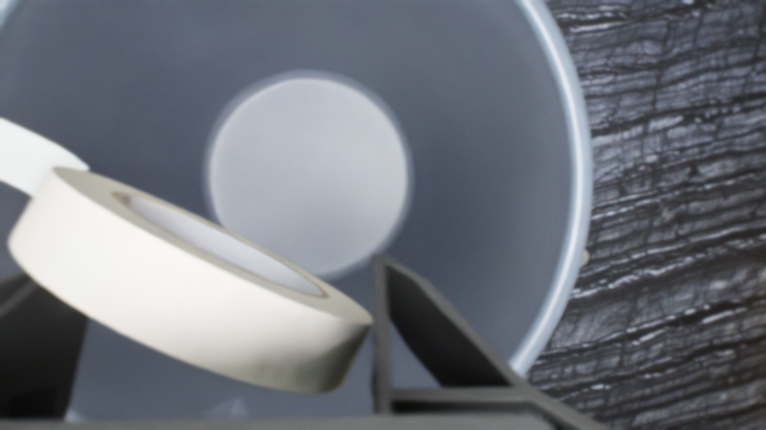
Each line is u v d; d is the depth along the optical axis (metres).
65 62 0.300
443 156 0.460
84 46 0.307
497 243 0.347
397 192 0.535
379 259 0.122
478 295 0.343
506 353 0.282
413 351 0.126
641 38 0.543
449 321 0.106
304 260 0.535
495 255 0.345
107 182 0.138
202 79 0.449
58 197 0.103
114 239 0.095
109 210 0.098
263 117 0.522
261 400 0.342
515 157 0.330
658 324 0.567
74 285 0.095
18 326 0.104
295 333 0.103
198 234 0.157
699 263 0.564
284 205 0.529
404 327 0.125
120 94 0.365
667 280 0.564
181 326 0.094
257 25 0.417
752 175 0.560
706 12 0.544
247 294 0.097
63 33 0.286
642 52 0.544
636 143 0.551
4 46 0.258
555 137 0.280
